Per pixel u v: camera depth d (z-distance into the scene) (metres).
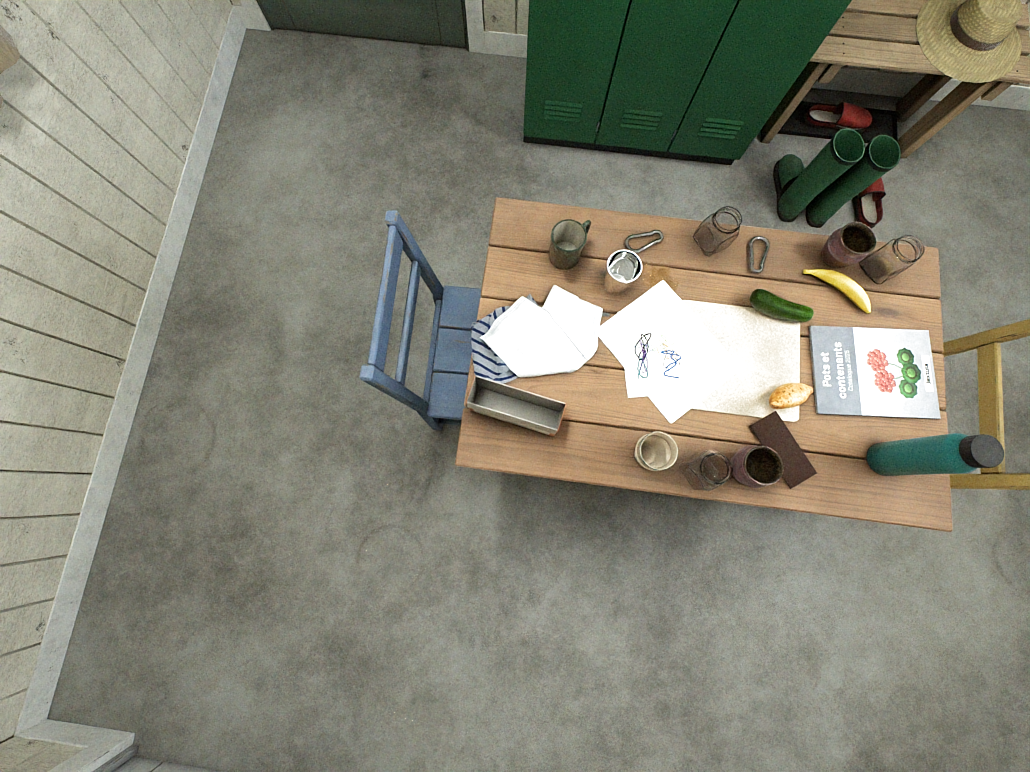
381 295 1.036
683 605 1.705
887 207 2.009
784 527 1.755
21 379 1.425
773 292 1.154
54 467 1.563
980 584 1.711
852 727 1.624
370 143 2.089
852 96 2.118
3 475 1.409
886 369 1.106
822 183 1.756
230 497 1.792
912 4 1.682
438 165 2.065
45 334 1.490
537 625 1.695
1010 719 1.625
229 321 1.930
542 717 1.637
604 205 2.021
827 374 1.104
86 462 1.679
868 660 1.664
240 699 1.655
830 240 1.113
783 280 1.165
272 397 1.867
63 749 1.512
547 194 2.033
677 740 1.620
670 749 1.614
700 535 1.752
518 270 1.170
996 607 1.695
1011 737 1.614
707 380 1.108
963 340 1.252
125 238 1.731
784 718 1.631
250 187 2.051
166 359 1.901
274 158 2.078
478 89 2.140
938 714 1.629
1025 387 1.852
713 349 1.122
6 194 1.322
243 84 2.155
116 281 1.706
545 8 1.457
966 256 1.963
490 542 1.752
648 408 1.100
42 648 1.595
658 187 2.036
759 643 1.678
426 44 2.190
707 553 1.739
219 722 1.641
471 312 1.455
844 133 1.670
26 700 1.563
